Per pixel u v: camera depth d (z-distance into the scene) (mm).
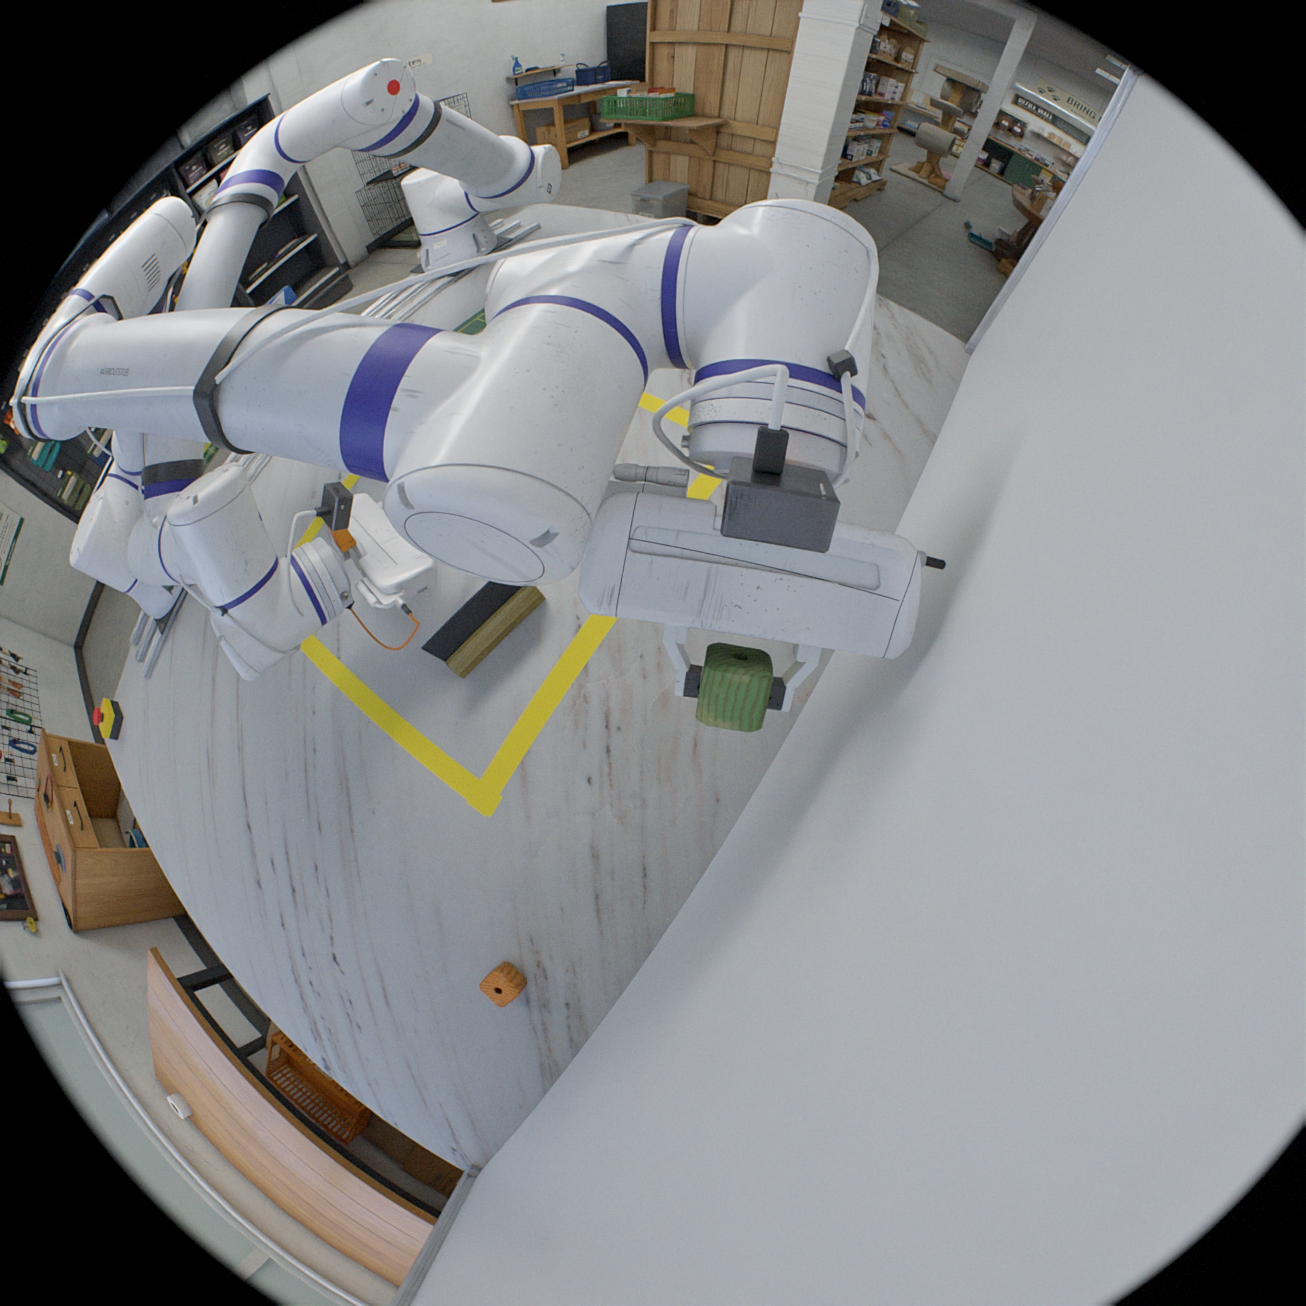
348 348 137
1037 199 1463
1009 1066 62
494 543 185
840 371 190
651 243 181
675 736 569
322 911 486
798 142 721
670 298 195
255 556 320
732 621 268
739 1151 111
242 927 458
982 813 137
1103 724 99
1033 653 155
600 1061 361
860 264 178
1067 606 143
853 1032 120
